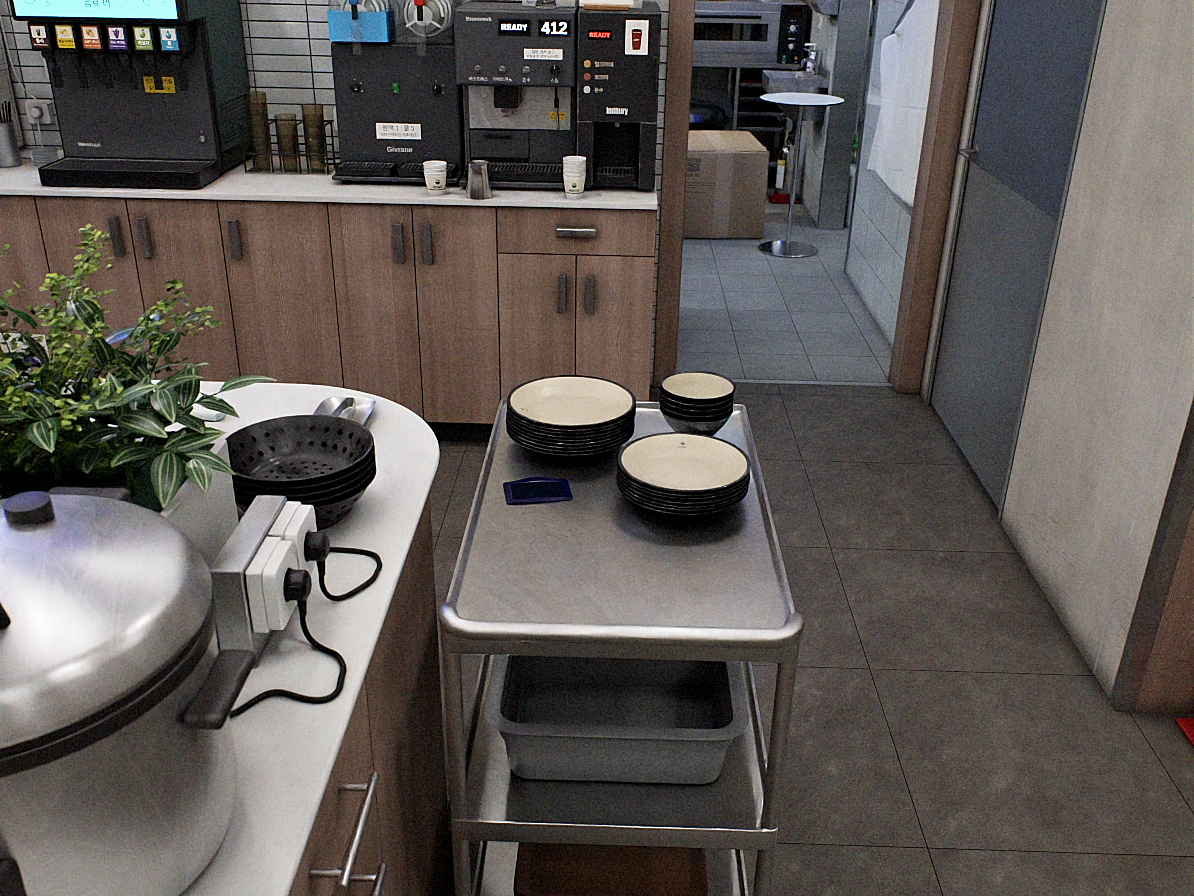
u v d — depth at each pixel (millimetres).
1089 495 2842
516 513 1756
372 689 1445
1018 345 3397
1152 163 2552
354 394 2056
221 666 984
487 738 1768
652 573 1601
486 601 1528
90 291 1337
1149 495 2524
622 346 3728
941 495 3653
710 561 1634
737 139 6692
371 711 1442
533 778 1682
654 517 1752
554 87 3622
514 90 3530
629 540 1685
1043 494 3146
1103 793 2404
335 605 1425
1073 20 3048
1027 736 2570
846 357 4807
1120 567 2658
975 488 3703
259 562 1273
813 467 3826
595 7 3403
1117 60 2748
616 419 1895
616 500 1801
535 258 3603
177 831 951
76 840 870
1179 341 2408
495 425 2022
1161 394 2481
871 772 2452
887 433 4093
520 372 3780
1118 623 2661
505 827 1587
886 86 4659
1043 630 2959
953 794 2394
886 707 2657
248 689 1268
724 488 1724
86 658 840
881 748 2524
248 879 1018
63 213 3580
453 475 3726
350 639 1359
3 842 839
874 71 5411
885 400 4378
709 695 1865
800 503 3586
